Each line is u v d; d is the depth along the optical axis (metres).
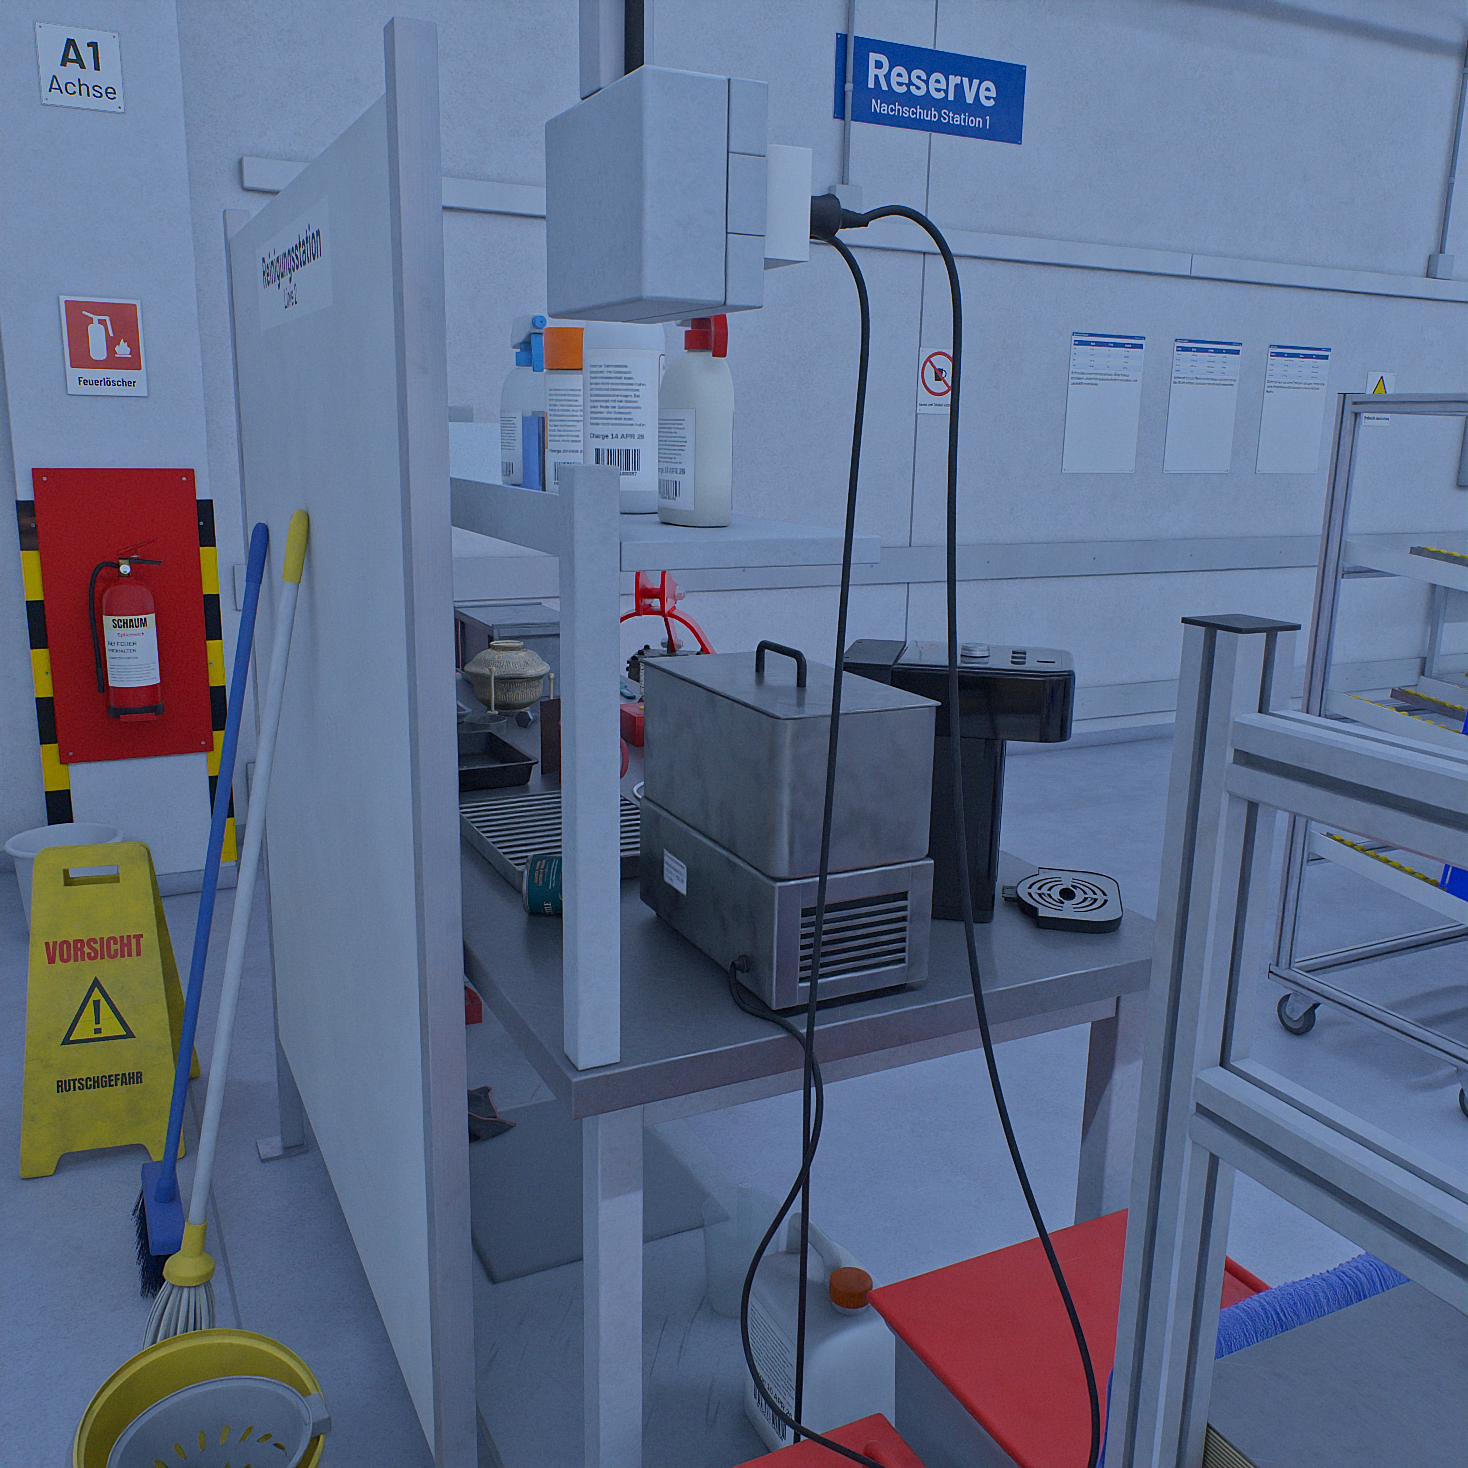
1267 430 6.392
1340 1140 0.625
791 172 0.889
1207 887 0.671
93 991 2.615
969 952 1.094
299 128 4.220
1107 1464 0.779
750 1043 1.220
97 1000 2.616
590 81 0.892
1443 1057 2.897
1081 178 5.609
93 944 2.619
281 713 2.208
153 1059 2.640
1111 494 6.041
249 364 2.201
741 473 5.175
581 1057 1.153
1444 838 0.552
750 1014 1.275
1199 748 0.679
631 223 0.851
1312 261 6.302
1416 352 6.754
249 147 4.168
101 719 3.886
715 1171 2.297
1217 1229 0.724
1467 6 6.414
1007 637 5.940
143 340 3.740
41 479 3.689
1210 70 5.798
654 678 1.441
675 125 0.831
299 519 1.794
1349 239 6.381
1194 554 6.323
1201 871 0.674
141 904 2.647
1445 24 6.373
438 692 1.314
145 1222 2.332
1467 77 6.457
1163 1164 0.716
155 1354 1.729
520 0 4.443
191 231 3.746
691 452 1.214
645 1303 1.949
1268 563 6.560
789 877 1.233
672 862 1.438
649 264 0.842
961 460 5.630
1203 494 6.296
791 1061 1.245
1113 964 1.415
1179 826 0.685
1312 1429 0.757
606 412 1.365
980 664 1.481
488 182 4.466
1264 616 6.653
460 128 4.440
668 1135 2.410
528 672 2.500
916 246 5.258
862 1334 1.572
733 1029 1.243
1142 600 6.260
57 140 3.557
